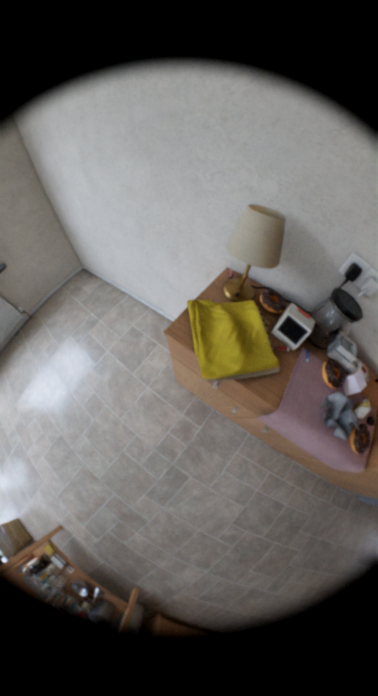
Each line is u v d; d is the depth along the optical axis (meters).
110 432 1.011
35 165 0.533
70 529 0.613
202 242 0.603
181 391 1.147
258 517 0.701
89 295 1.595
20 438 0.913
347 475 0.380
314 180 0.190
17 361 1.252
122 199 0.602
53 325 1.436
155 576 0.472
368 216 0.157
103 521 0.692
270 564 0.466
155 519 0.730
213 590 0.387
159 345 1.308
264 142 0.177
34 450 0.886
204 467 0.908
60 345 1.326
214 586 0.410
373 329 0.330
